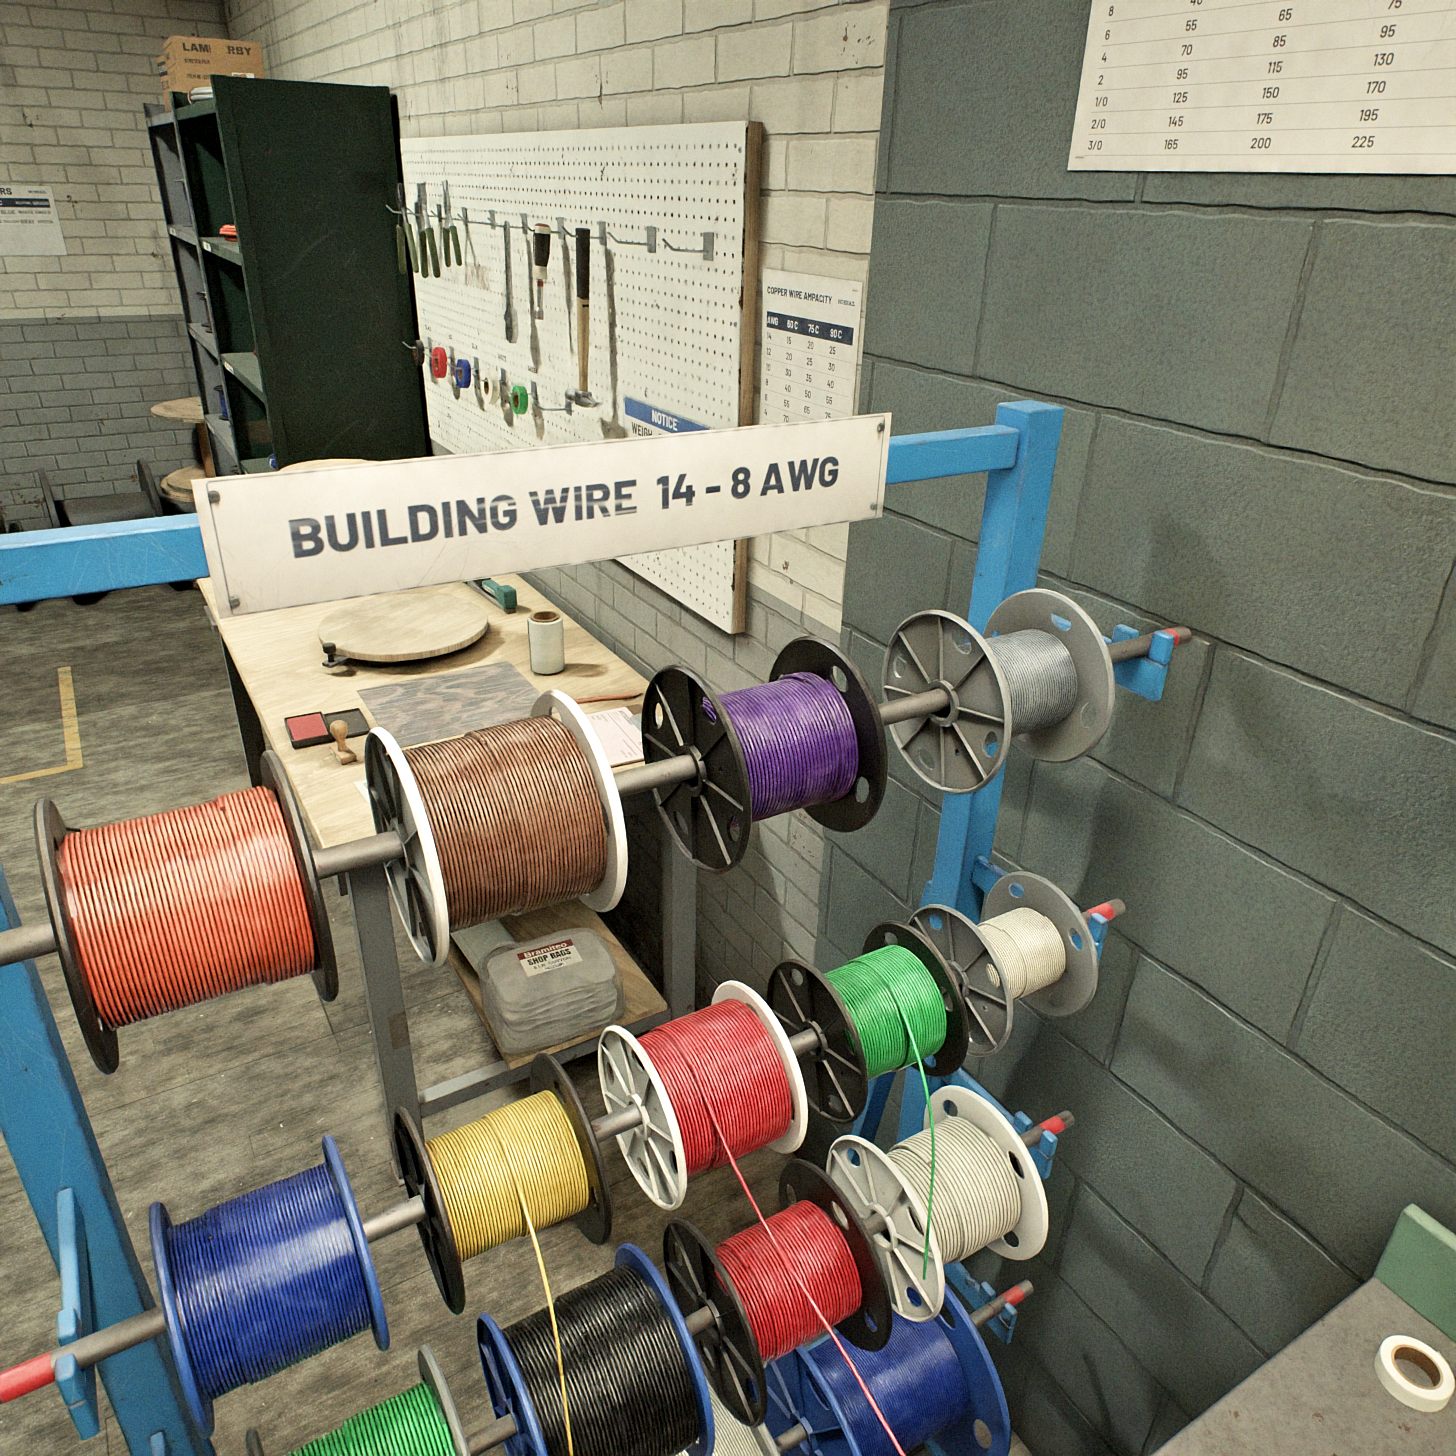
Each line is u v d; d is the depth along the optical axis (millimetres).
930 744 958
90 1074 2405
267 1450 1711
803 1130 942
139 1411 1002
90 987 578
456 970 2462
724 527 951
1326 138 916
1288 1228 1201
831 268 1525
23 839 3230
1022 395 1272
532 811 685
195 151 3537
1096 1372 1550
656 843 2544
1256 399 1023
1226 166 997
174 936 591
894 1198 1212
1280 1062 1162
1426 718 951
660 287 1896
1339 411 958
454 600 2598
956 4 1230
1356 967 1061
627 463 876
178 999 612
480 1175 835
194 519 736
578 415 2322
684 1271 1191
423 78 2779
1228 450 1059
